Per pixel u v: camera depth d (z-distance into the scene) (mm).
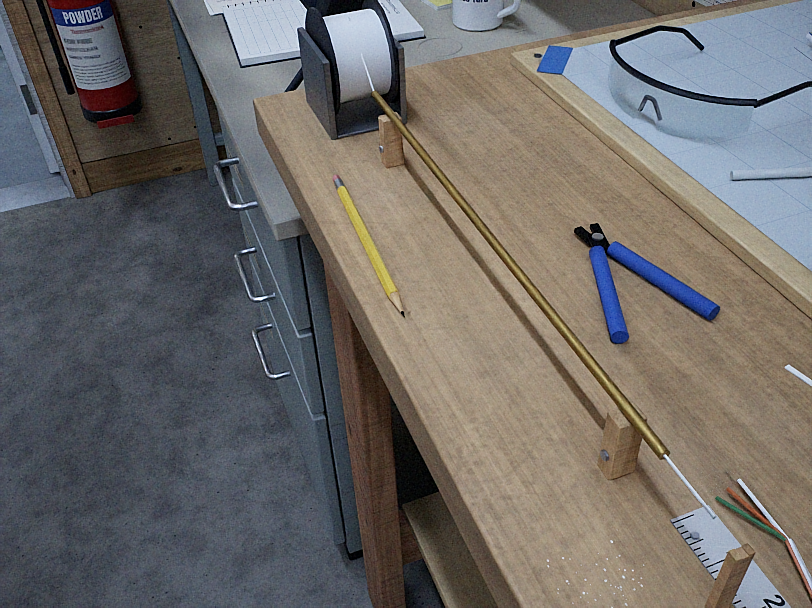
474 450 416
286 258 907
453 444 420
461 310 501
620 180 608
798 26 783
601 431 423
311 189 614
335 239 563
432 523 1109
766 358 459
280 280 1001
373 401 883
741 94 679
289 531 1414
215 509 1456
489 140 661
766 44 754
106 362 1760
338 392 1075
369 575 1226
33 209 2240
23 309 1909
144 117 2212
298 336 992
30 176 2378
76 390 1698
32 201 2266
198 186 2300
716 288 508
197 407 1648
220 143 2229
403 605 1198
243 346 1782
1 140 2555
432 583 1328
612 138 635
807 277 494
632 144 624
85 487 1504
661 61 734
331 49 624
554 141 656
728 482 395
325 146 664
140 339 1813
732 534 373
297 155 654
